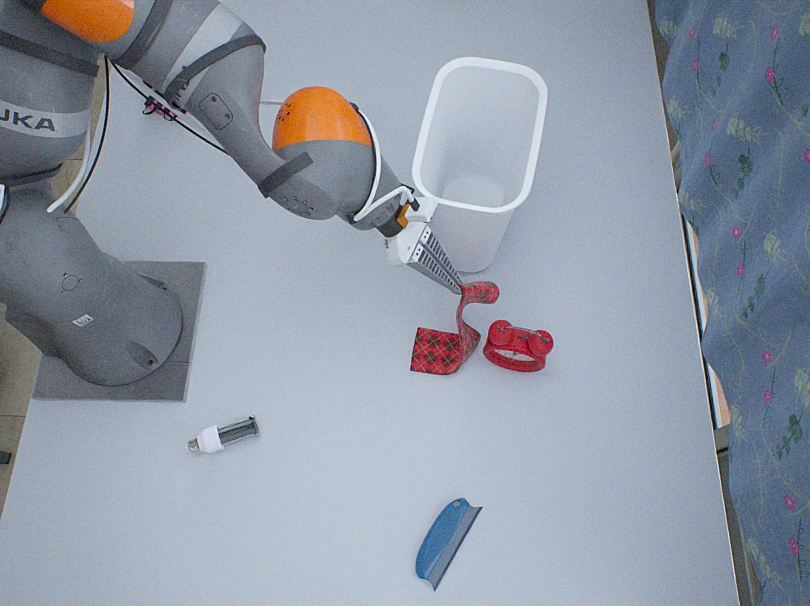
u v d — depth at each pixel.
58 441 1.217
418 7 1.604
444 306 1.304
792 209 1.000
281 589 1.114
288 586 1.116
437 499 1.165
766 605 1.060
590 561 1.121
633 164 1.421
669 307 1.294
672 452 1.188
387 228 0.961
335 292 1.321
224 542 1.145
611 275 1.323
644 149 1.435
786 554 1.010
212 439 1.166
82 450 1.210
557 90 1.500
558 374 1.247
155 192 1.418
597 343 1.269
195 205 1.404
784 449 0.996
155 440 1.215
